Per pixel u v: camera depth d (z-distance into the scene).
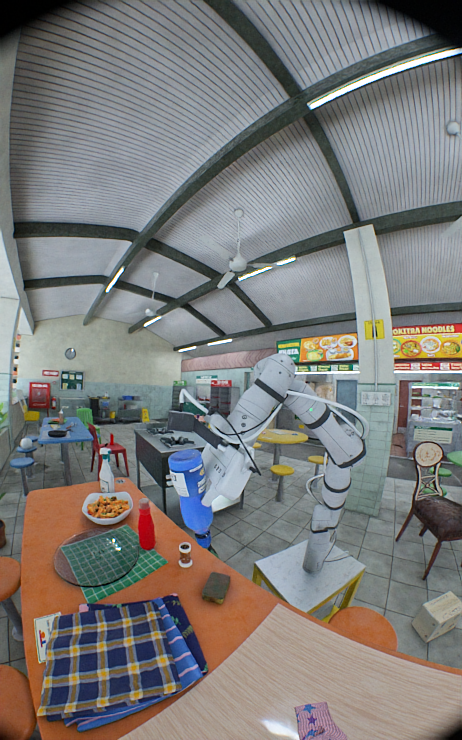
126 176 1.562
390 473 2.846
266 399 0.393
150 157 1.385
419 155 0.887
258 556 1.386
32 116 0.474
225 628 0.337
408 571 0.908
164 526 0.783
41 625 0.222
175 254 3.302
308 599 0.526
